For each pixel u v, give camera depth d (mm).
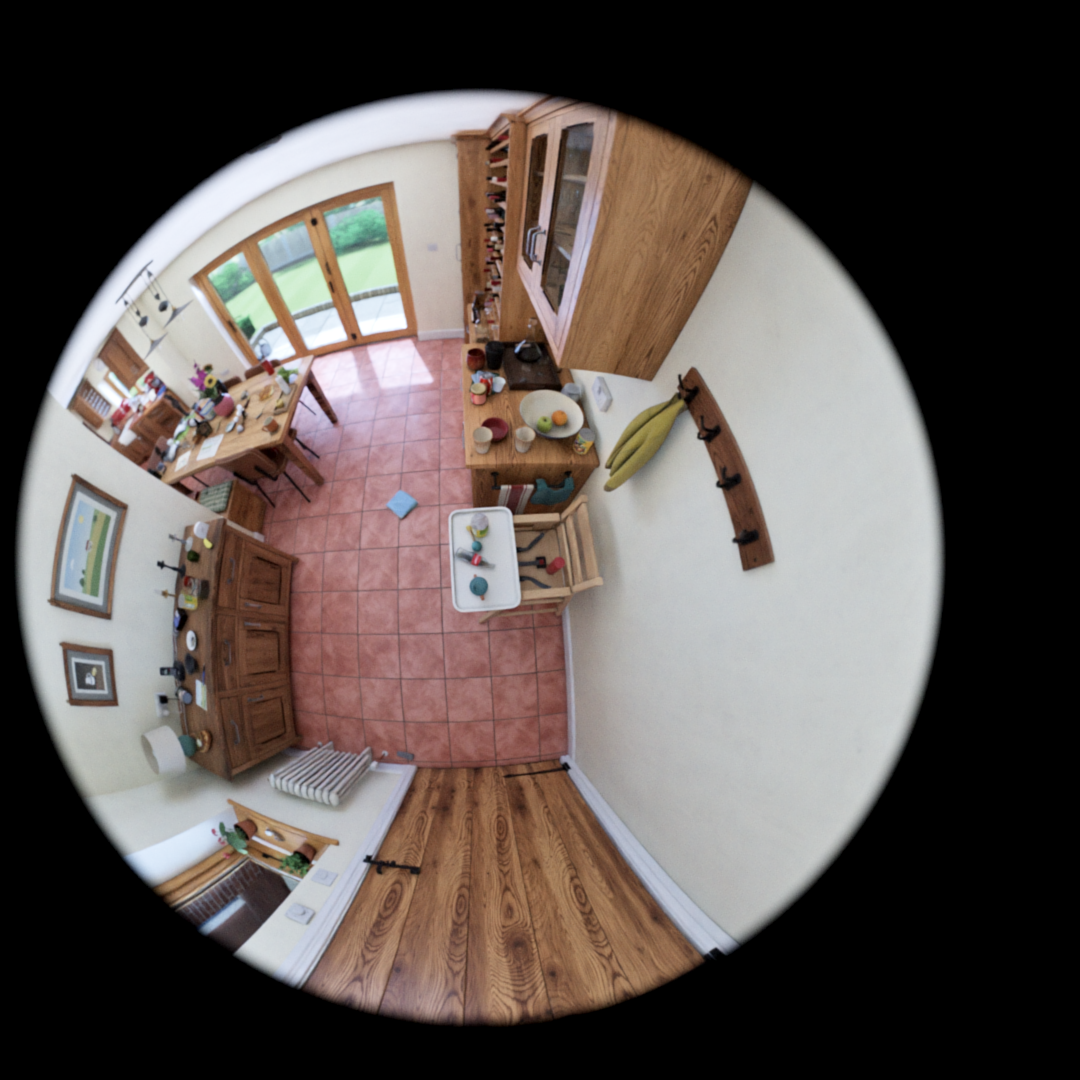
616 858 589
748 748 347
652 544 847
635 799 770
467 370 1330
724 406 436
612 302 452
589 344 594
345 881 481
